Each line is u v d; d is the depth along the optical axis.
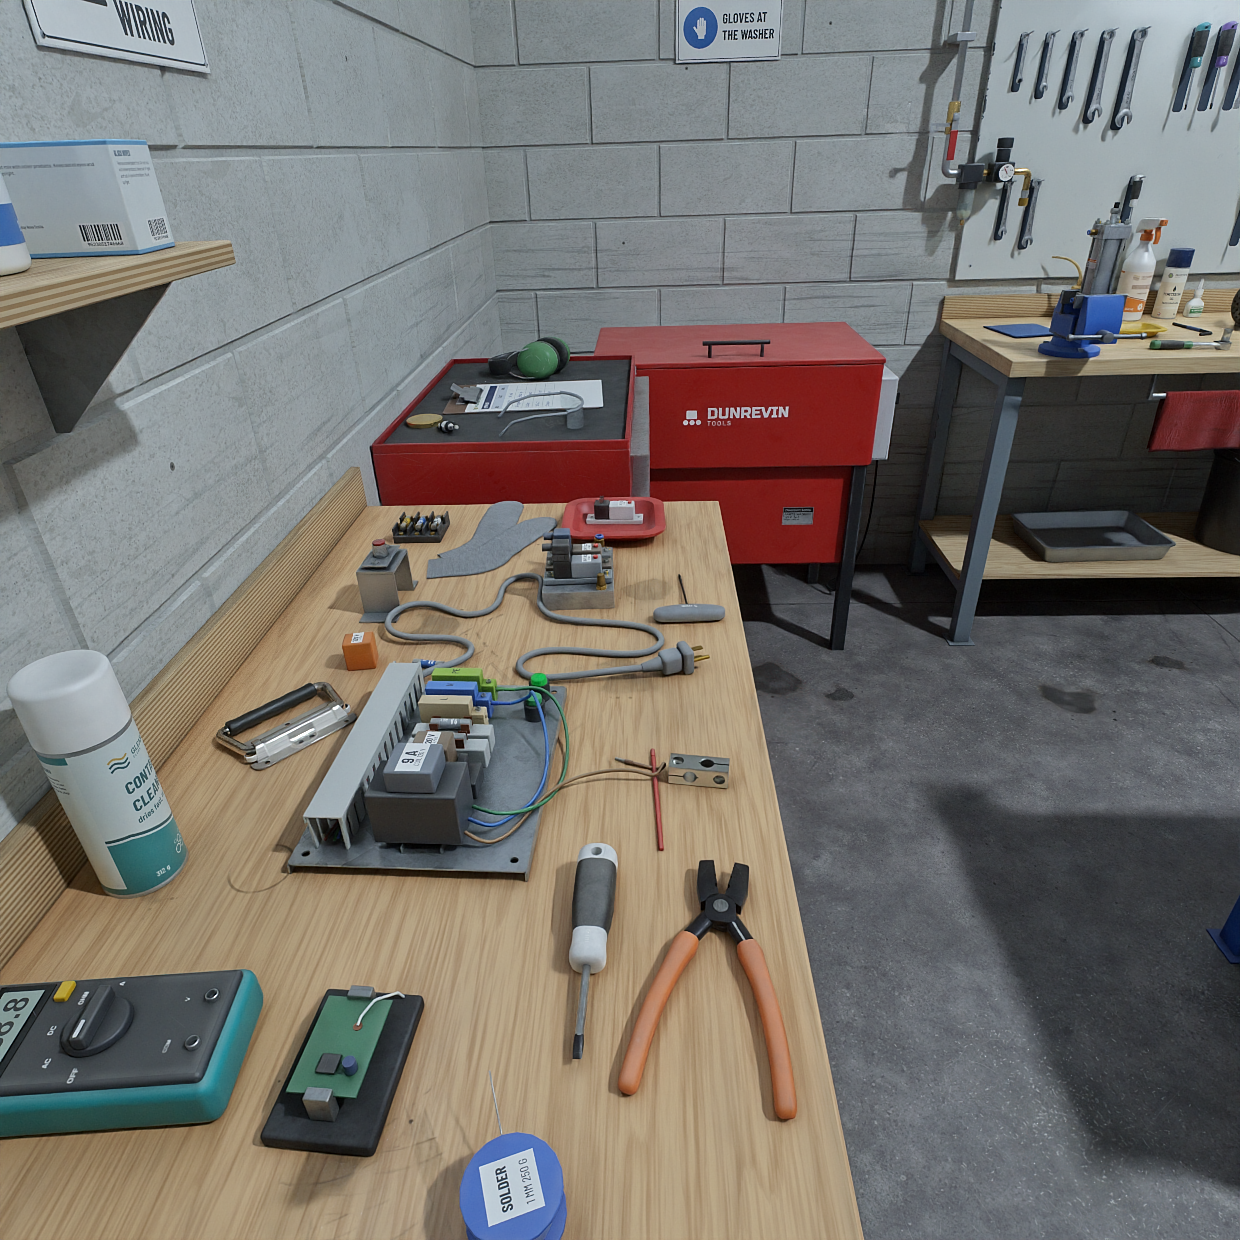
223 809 0.741
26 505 0.652
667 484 2.352
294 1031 0.550
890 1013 1.512
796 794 2.028
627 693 0.880
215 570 0.931
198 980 0.539
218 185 0.946
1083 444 2.851
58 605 0.691
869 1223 1.220
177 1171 0.476
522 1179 0.438
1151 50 2.264
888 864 1.823
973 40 2.216
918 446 2.873
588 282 2.636
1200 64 2.241
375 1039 0.512
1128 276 2.478
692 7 2.263
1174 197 2.442
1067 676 2.434
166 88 0.850
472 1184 0.436
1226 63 2.238
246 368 1.007
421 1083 0.517
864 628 2.707
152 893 0.658
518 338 2.732
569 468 1.447
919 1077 1.408
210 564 0.929
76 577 0.705
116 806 0.614
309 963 0.597
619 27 2.295
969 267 2.557
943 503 2.978
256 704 0.883
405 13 1.680
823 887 1.772
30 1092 0.480
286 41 1.126
